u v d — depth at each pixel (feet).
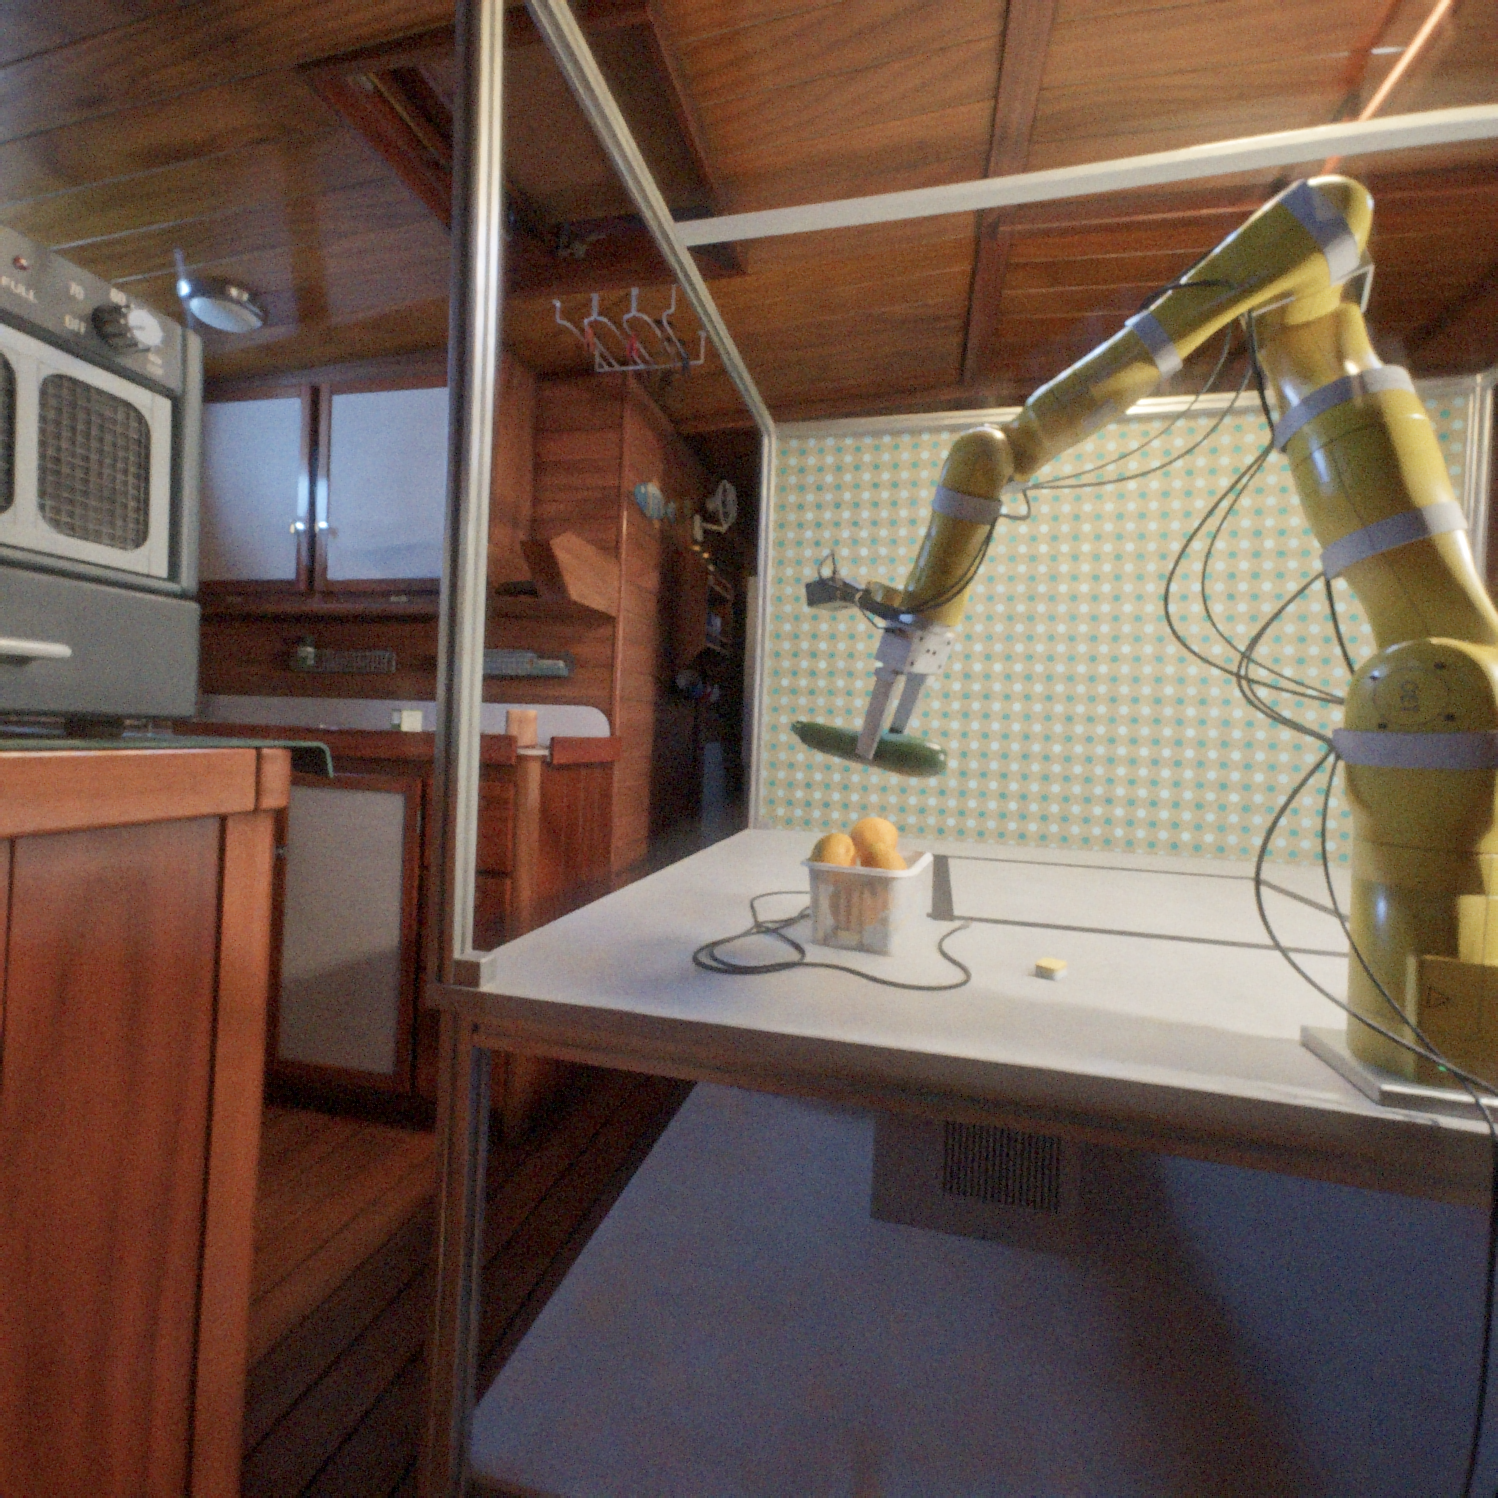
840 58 3.970
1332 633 5.390
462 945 2.349
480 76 2.278
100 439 1.592
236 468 7.072
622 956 2.652
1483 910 1.716
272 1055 5.929
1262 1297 3.302
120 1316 1.578
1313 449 2.028
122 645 1.612
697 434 8.318
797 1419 2.626
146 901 1.581
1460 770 1.717
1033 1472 2.477
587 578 6.293
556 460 7.126
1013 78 4.064
